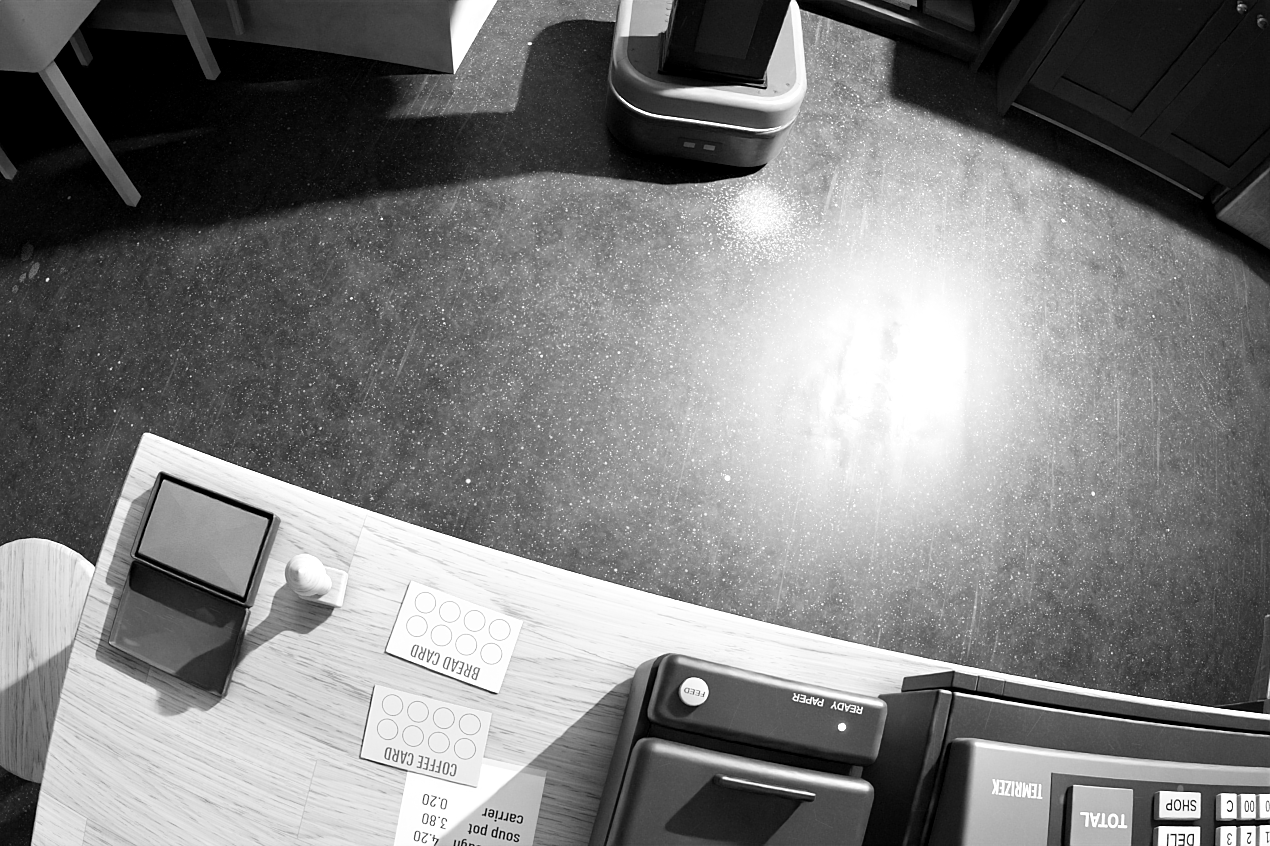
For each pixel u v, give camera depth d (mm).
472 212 1703
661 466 1558
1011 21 2002
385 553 566
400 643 544
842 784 419
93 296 1536
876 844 470
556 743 534
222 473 569
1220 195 1959
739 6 1392
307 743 511
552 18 1935
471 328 1610
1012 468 1644
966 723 465
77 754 475
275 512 565
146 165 1665
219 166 1682
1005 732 465
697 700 427
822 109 1923
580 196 1746
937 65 2051
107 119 1703
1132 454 1697
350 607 549
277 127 1734
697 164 1812
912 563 1546
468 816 508
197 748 496
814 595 1504
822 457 1601
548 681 549
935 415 1664
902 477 1607
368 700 528
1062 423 1698
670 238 1734
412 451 1511
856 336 1705
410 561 566
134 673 507
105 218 1605
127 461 1427
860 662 577
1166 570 1605
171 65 1780
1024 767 427
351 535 567
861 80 1982
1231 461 1734
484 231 1690
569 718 541
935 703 469
